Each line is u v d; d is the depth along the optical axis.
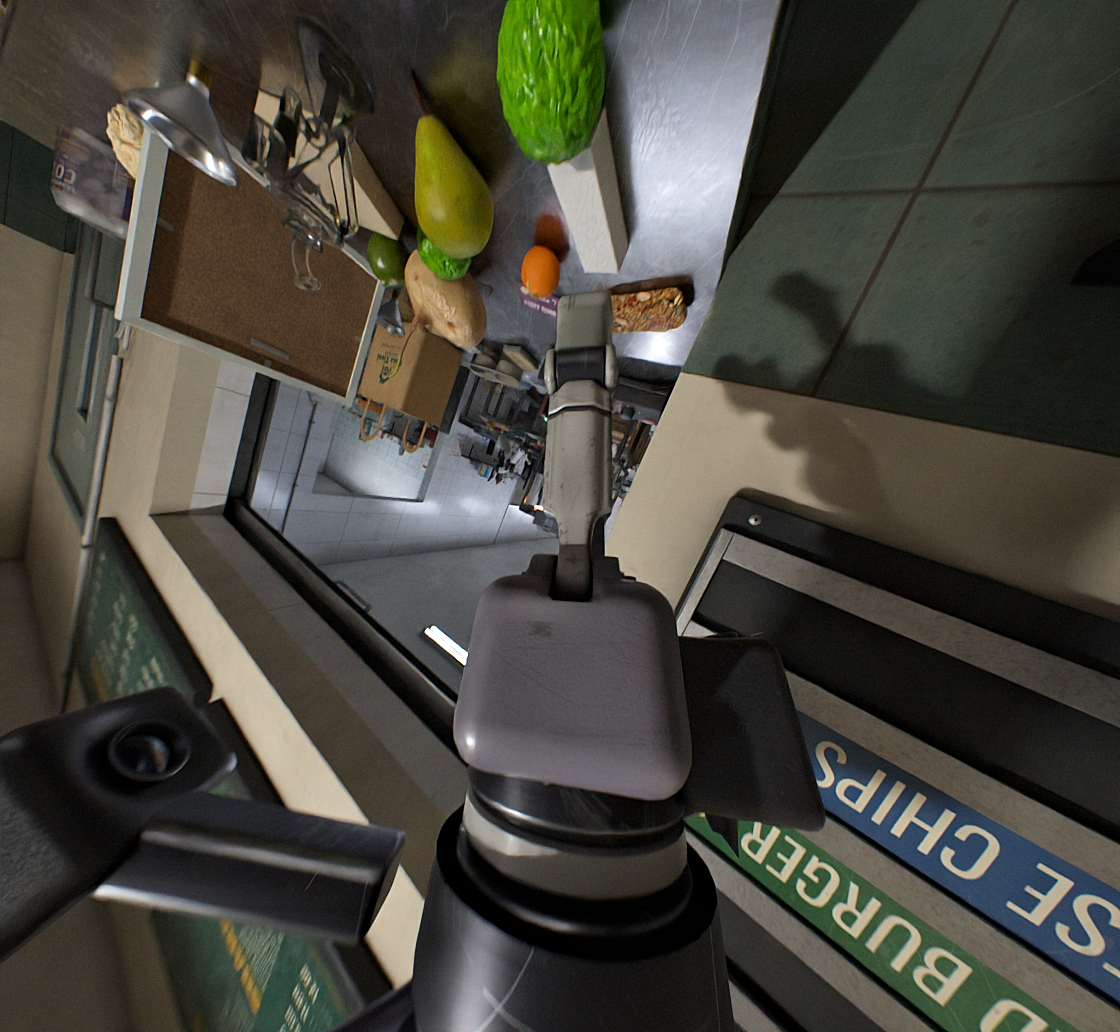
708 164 0.178
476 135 0.216
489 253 0.338
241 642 0.570
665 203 0.209
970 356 0.178
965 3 0.184
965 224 0.181
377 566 3.321
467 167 0.220
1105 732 0.144
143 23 0.233
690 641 0.051
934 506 0.183
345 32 0.186
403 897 0.364
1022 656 0.149
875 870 0.169
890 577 0.177
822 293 0.209
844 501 0.201
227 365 0.839
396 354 0.808
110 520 0.942
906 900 0.164
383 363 0.836
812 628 0.192
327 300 0.458
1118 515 0.154
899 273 0.193
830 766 0.182
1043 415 0.166
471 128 0.212
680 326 0.330
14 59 0.338
